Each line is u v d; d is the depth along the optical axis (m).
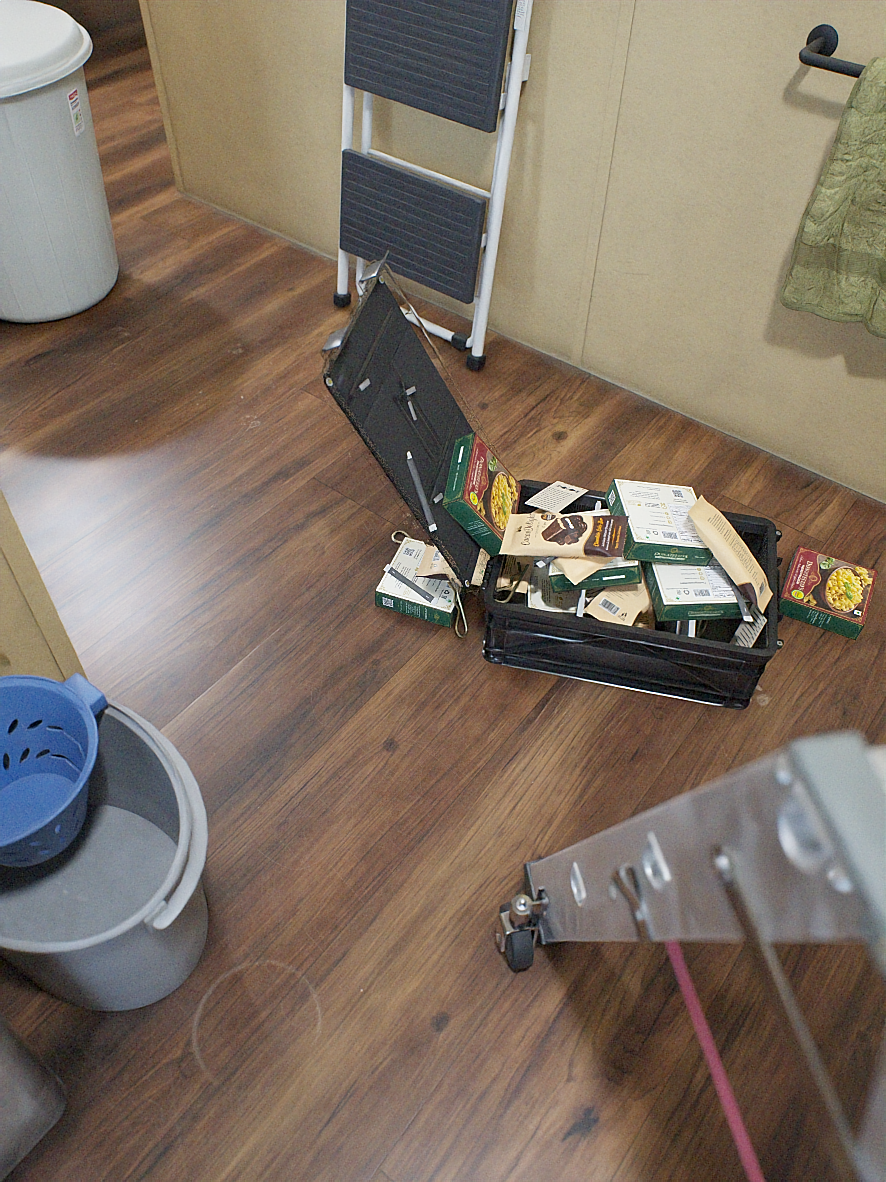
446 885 1.201
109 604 1.507
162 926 0.912
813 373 1.616
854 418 1.618
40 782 1.117
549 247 1.807
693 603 1.304
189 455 1.748
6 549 1.058
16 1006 1.099
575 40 1.530
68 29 1.744
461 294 1.822
